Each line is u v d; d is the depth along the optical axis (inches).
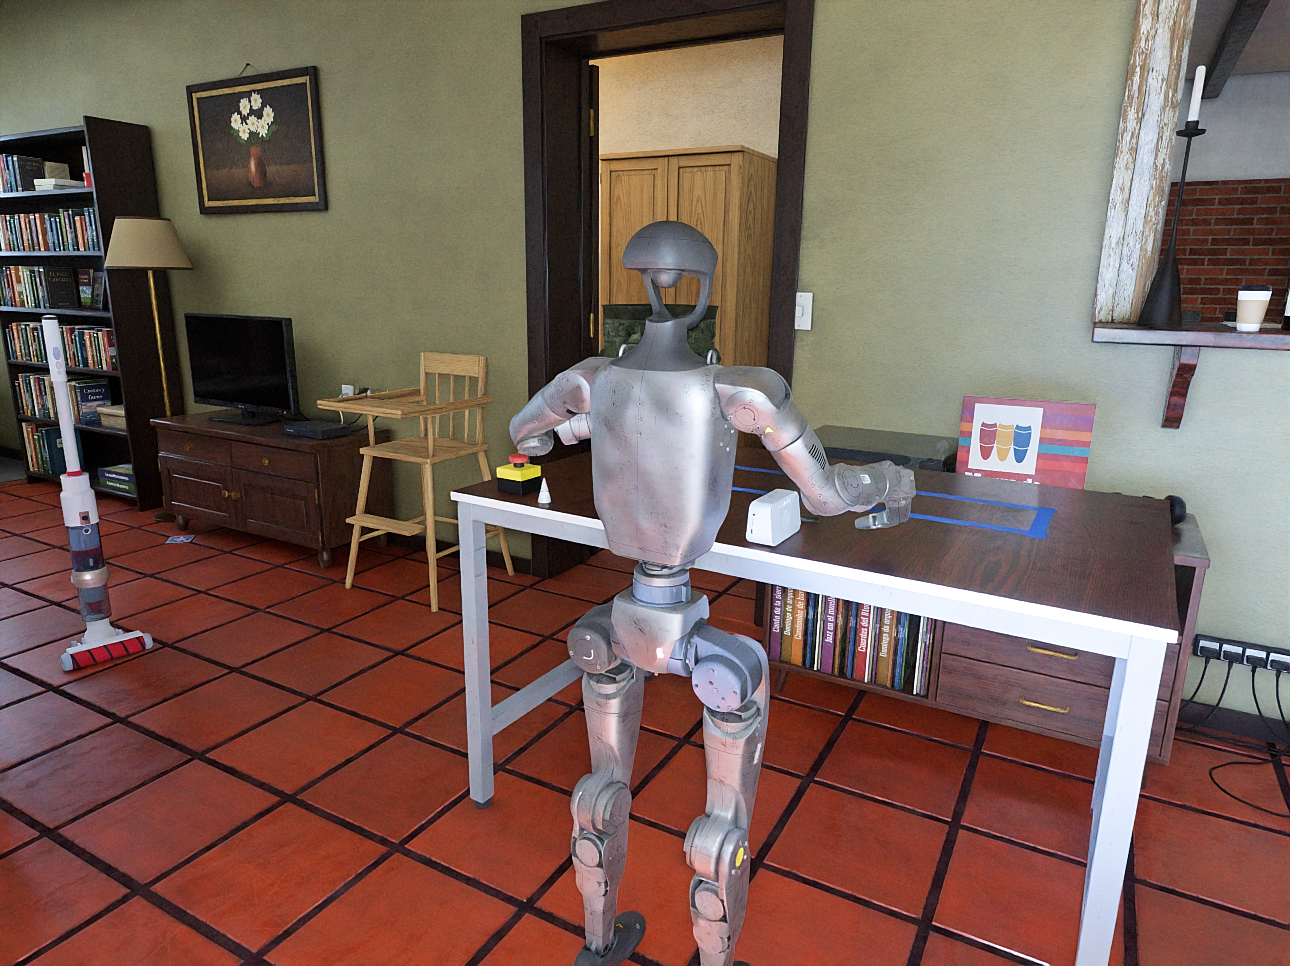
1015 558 55.48
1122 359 91.08
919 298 100.11
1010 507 68.22
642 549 47.58
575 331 134.05
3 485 191.48
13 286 180.51
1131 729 46.64
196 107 155.28
